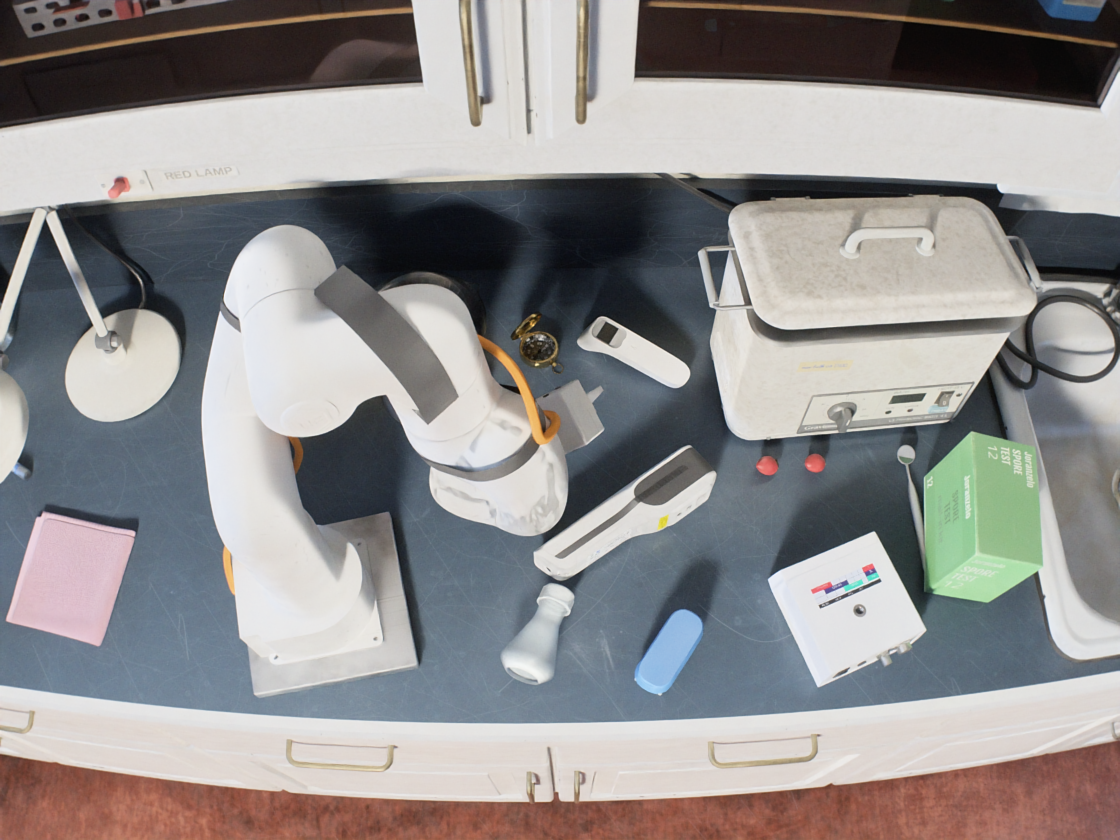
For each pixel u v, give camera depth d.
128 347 1.151
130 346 1.153
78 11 0.599
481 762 1.143
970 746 1.293
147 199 1.125
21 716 1.091
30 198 0.696
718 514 1.055
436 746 1.038
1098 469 1.277
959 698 0.928
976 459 0.940
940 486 1.008
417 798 1.537
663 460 1.024
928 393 1.032
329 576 0.880
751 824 1.634
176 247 1.182
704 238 1.195
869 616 0.929
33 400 1.144
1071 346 1.170
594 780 1.373
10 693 0.926
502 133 0.641
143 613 0.989
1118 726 1.358
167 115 0.608
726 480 1.078
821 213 0.972
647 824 1.641
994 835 1.586
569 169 0.702
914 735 1.120
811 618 0.931
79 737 1.195
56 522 1.039
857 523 1.046
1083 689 0.923
